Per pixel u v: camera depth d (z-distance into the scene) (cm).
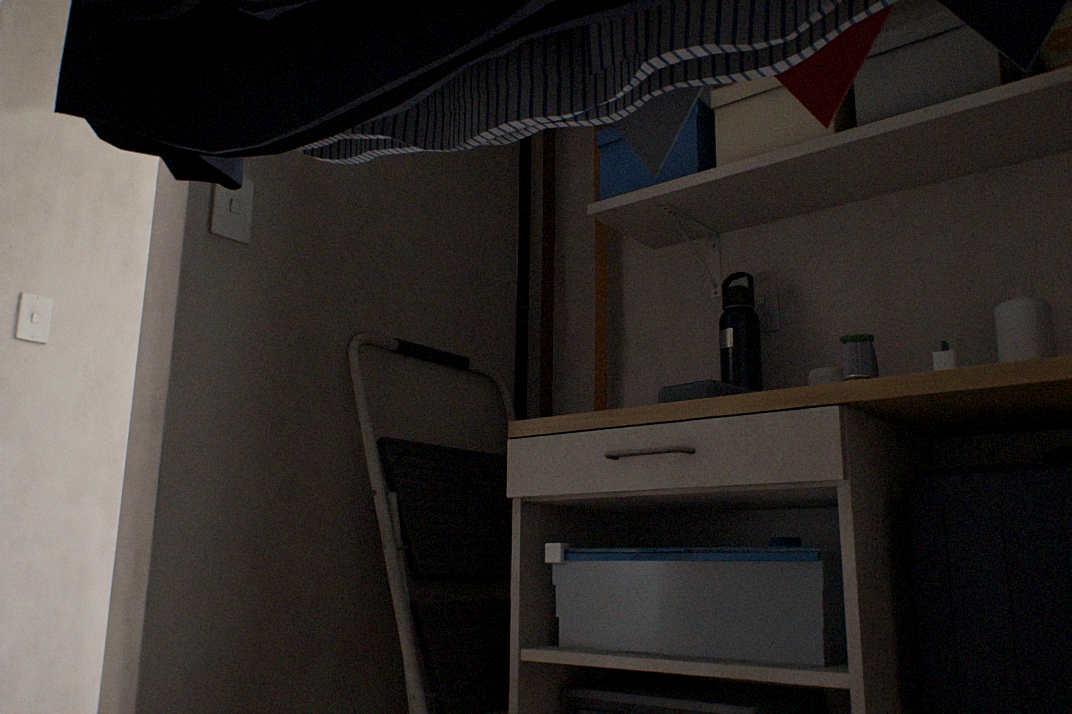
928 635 117.3
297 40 42.3
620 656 135.9
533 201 216.0
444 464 176.0
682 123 57.3
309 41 41.5
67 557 226.6
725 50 35.2
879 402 119.4
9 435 219.9
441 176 199.6
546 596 154.4
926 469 145.6
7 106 229.8
